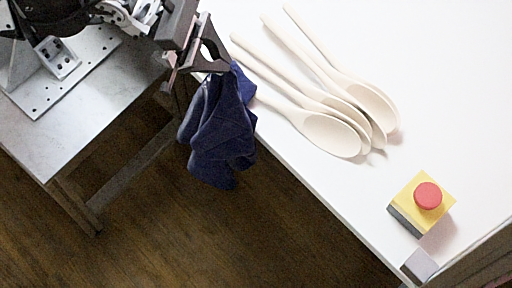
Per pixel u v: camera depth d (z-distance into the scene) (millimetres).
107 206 1734
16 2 854
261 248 1805
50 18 883
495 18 1189
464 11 1194
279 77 1150
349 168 1092
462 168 1092
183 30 853
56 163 1389
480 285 828
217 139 1117
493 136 1111
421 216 1008
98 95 1443
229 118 1068
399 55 1164
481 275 805
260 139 1126
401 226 1058
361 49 1168
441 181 1084
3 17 867
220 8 1197
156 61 1472
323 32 1180
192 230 1822
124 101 1439
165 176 1877
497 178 1086
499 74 1151
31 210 1843
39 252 1802
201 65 955
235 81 1033
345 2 1201
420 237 1035
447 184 1082
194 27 957
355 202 1072
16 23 884
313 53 1137
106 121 1422
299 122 1100
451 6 1198
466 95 1137
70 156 1395
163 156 1897
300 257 1797
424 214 1009
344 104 1081
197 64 950
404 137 1111
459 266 838
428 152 1101
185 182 1870
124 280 1776
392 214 1059
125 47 1484
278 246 1807
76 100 1439
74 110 1431
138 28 891
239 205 1847
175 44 844
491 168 1092
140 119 1937
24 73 1425
